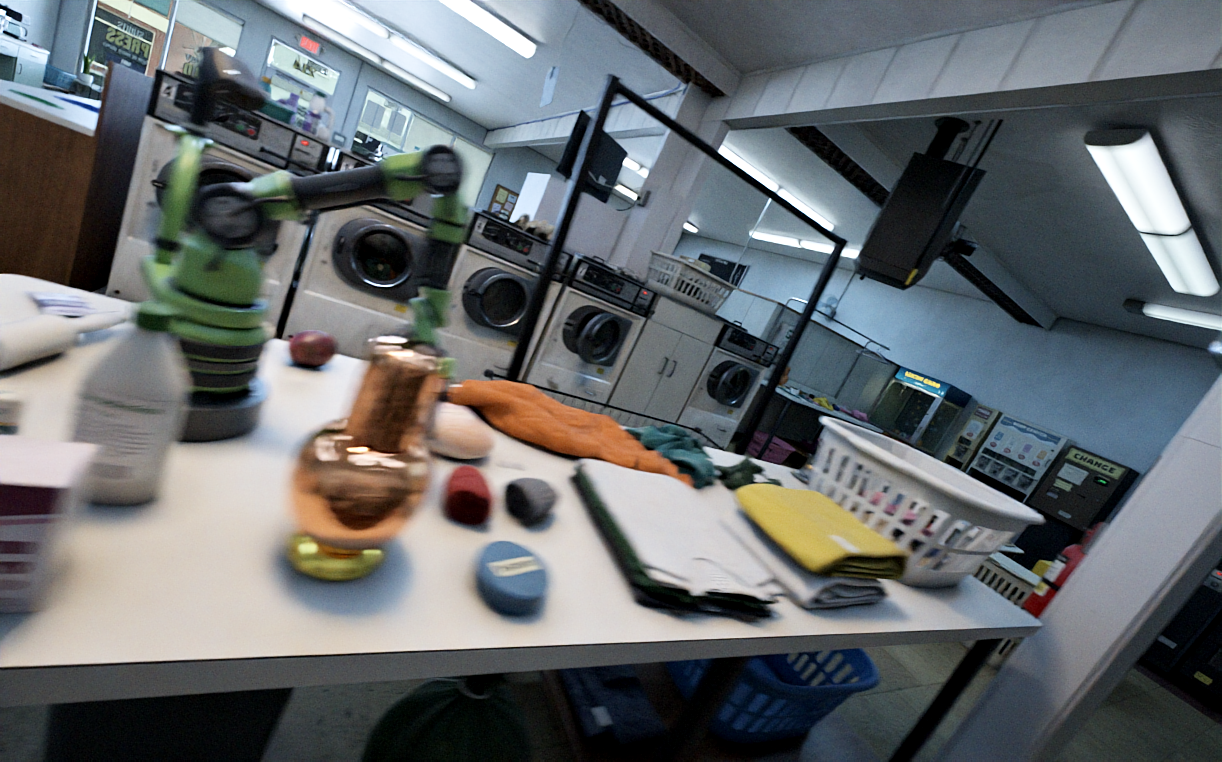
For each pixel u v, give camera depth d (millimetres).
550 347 3148
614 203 11941
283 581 468
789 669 1672
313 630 434
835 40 2742
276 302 2417
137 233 2117
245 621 416
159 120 2005
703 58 3406
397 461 477
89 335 721
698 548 802
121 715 754
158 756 816
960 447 6360
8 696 327
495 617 538
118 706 745
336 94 8951
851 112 2764
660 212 3742
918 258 3116
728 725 1307
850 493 1254
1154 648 4319
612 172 3941
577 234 3803
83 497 387
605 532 785
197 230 576
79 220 2040
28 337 584
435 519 656
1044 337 6166
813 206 6101
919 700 2321
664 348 3515
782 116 3175
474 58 5930
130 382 436
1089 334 5823
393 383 454
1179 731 3293
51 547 345
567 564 685
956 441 6414
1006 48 2093
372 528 464
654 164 3818
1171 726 3316
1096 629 1406
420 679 1366
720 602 746
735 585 741
